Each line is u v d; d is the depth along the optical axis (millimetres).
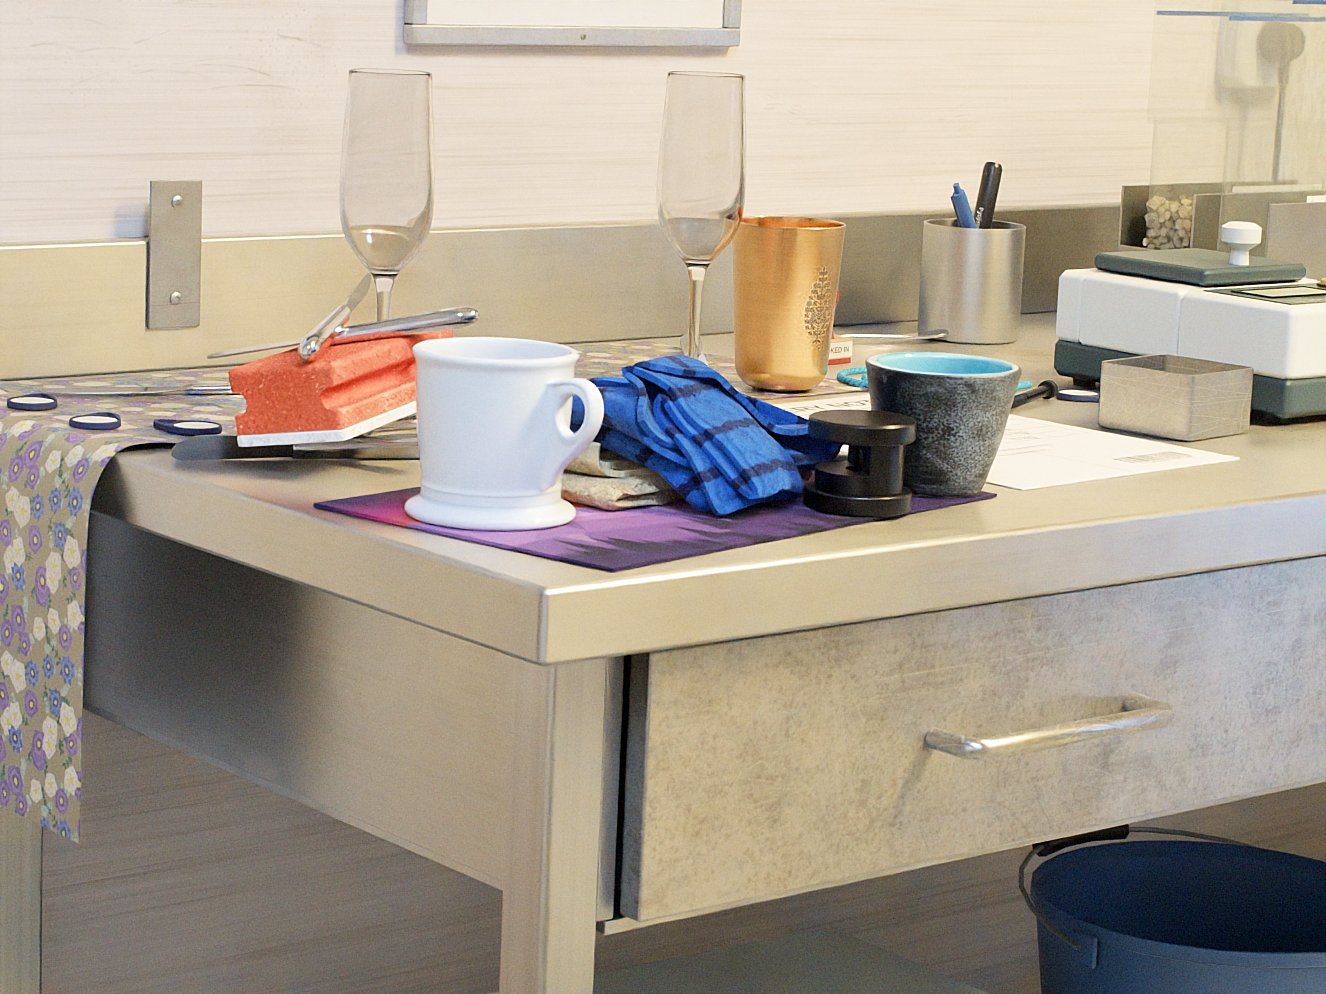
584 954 1673
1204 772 1945
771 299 2202
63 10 2137
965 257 2518
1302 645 1984
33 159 2142
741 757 1700
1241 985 2329
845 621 1712
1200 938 2591
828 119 2584
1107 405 2141
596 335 2444
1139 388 2122
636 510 1773
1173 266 2274
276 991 2383
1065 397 2261
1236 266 2279
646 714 1656
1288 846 3119
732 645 1683
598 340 2449
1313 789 3129
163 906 2307
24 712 1954
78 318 2161
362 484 1827
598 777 1658
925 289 2547
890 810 1778
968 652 1797
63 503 1906
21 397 2040
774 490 1765
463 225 2373
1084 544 1817
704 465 1761
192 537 1824
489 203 2385
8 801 1977
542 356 1754
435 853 1797
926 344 2520
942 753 1797
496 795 1738
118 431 1954
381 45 2301
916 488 1849
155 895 2301
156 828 2292
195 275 2209
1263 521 1913
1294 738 1994
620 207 2464
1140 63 2803
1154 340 2260
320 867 2389
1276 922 2572
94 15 2153
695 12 2471
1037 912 2407
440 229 2339
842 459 1925
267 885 2361
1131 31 2789
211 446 1874
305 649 1871
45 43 2133
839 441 1777
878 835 1776
